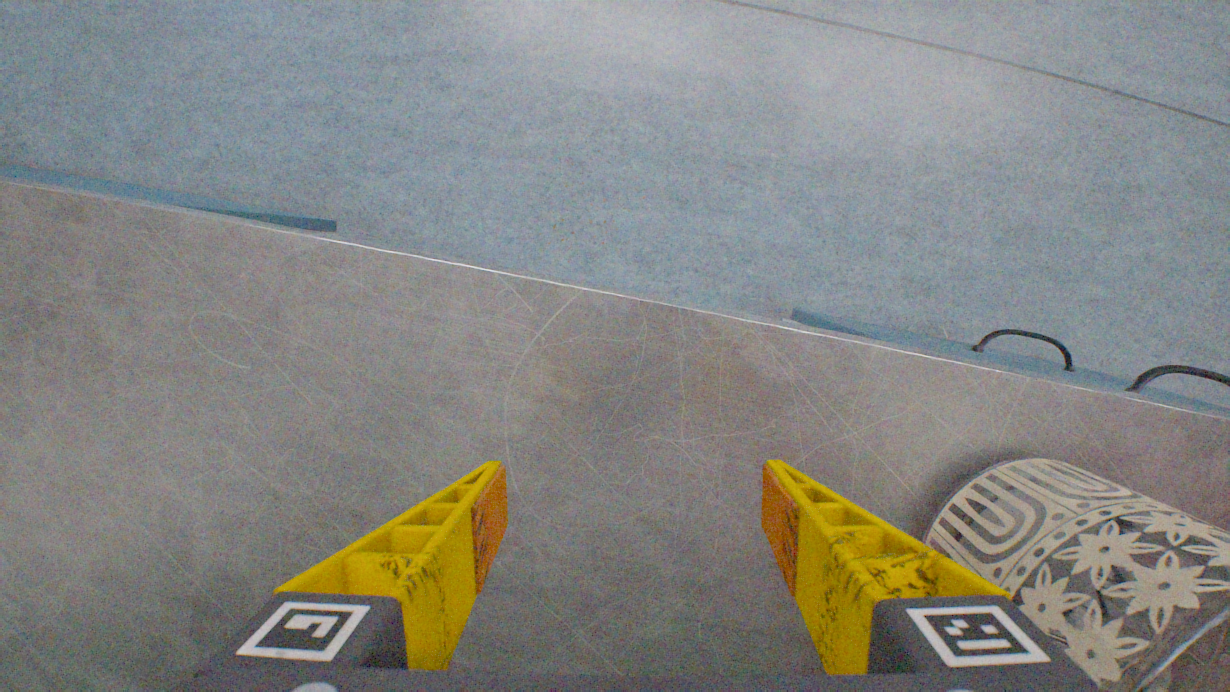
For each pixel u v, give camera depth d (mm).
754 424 225
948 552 201
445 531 131
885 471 225
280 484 239
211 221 227
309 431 235
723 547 232
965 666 80
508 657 243
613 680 69
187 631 251
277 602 100
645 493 231
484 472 174
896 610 95
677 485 230
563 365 226
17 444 244
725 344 222
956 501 211
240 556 244
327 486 238
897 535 123
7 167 873
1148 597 128
